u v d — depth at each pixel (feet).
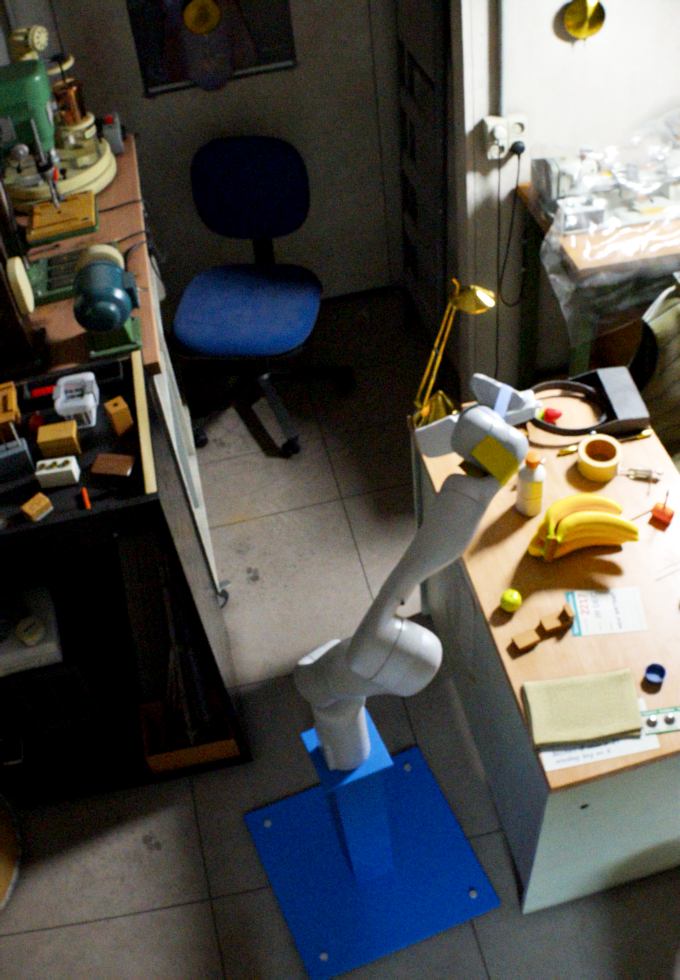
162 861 7.788
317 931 7.261
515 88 7.952
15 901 7.590
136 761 8.297
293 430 10.578
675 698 5.658
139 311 7.338
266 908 7.459
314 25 9.815
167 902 7.539
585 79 8.005
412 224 10.574
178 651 7.055
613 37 7.739
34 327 7.346
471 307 6.543
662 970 6.801
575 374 8.617
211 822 8.004
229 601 9.549
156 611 7.599
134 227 8.180
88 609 8.217
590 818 5.990
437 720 8.494
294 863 7.666
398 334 12.042
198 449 10.990
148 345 7.044
